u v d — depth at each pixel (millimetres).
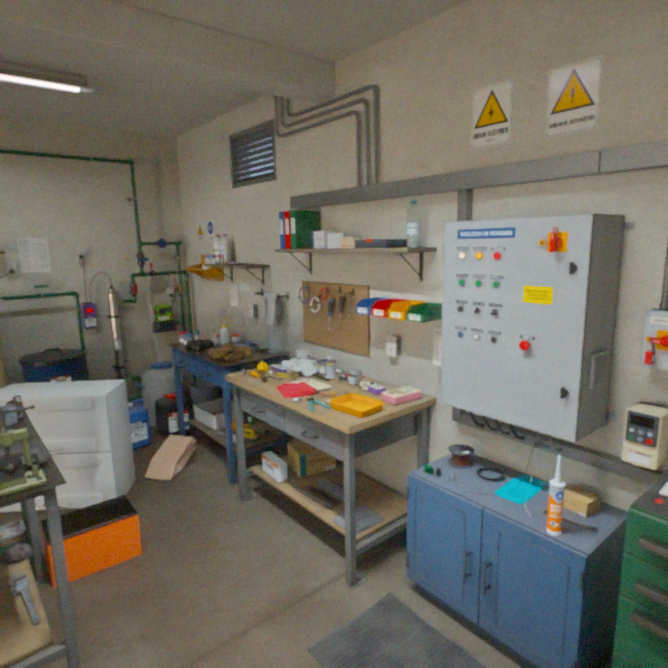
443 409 2515
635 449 1688
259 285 3785
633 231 1727
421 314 2447
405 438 2526
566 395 1710
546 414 1786
